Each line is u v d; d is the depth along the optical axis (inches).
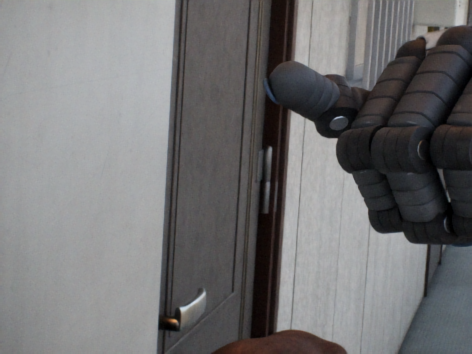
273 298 98.78
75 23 23.35
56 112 22.82
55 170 23.02
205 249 81.93
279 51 95.54
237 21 84.91
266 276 97.65
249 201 93.60
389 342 190.82
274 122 96.20
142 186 28.17
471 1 300.32
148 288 29.30
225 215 86.42
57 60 22.65
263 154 96.33
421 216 24.31
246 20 87.38
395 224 25.14
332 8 115.67
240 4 85.30
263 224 97.24
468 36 25.24
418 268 228.94
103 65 25.01
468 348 210.81
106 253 26.19
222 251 86.49
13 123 21.01
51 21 22.22
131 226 27.66
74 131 23.78
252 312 98.17
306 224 112.36
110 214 26.22
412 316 225.57
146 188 28.47
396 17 144.73
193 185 77.70
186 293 78.33
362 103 26.05
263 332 98.19
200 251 80.74
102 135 25.32
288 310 107.52
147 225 28.79
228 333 90.72
